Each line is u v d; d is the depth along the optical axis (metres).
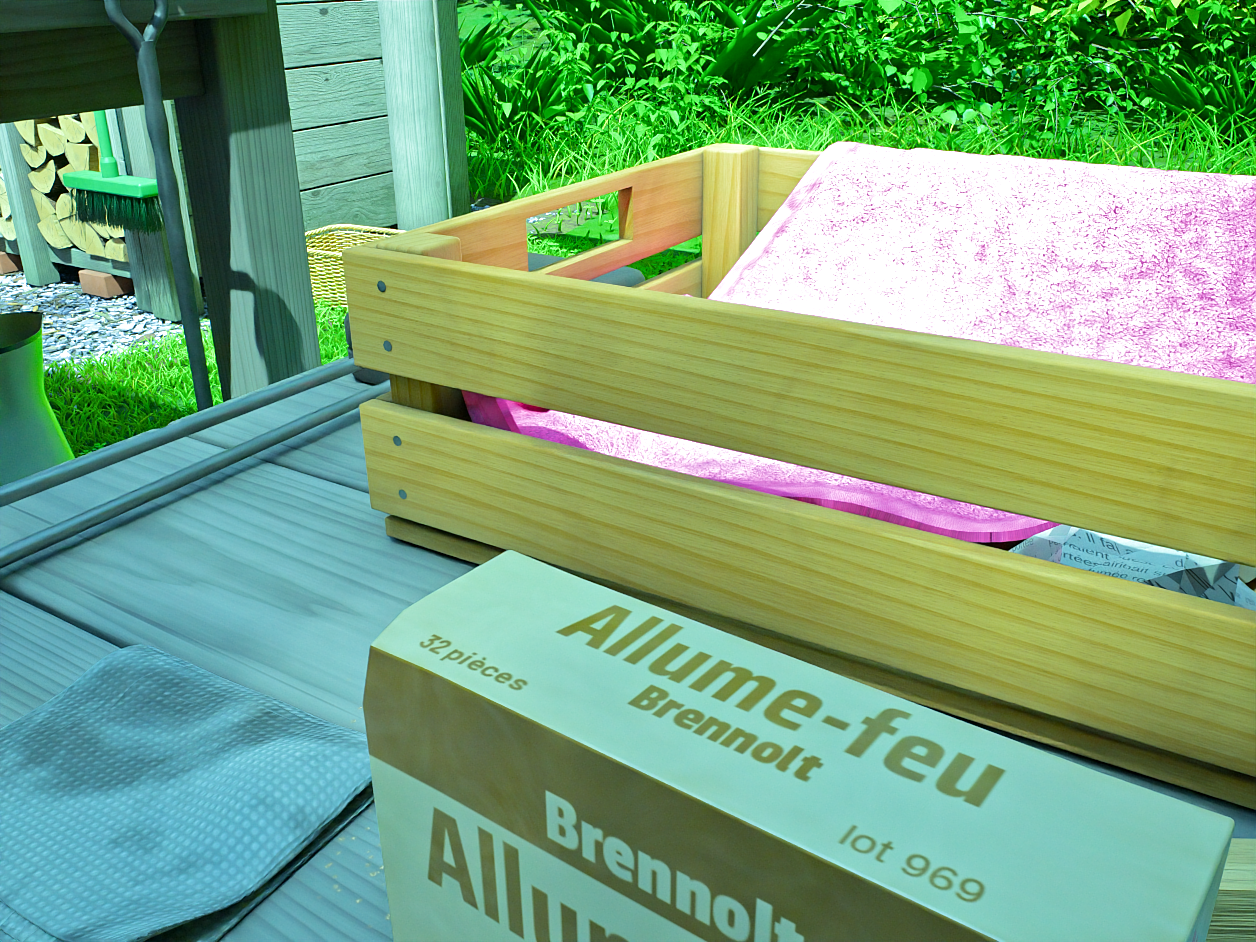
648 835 0.190
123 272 2.697
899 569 0.359
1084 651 0.335
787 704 0.202
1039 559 0.341
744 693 0.205
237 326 0.896
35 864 0.313
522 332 0.407
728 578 0.396
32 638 0.431
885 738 0.192
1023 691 0.350
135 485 0.555
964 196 0.581
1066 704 0.344
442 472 0.454
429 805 0.228
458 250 0.450
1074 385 0.310
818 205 0.623
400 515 0.477
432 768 0.223
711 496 0.388
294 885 0.314
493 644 0.221
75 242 2.759
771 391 0.361
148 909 0.295
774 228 0.638
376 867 0.320
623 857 0.195
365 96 2.972
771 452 0.369
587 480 0.415
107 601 0.455
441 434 0.447
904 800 0.178
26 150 2.721
